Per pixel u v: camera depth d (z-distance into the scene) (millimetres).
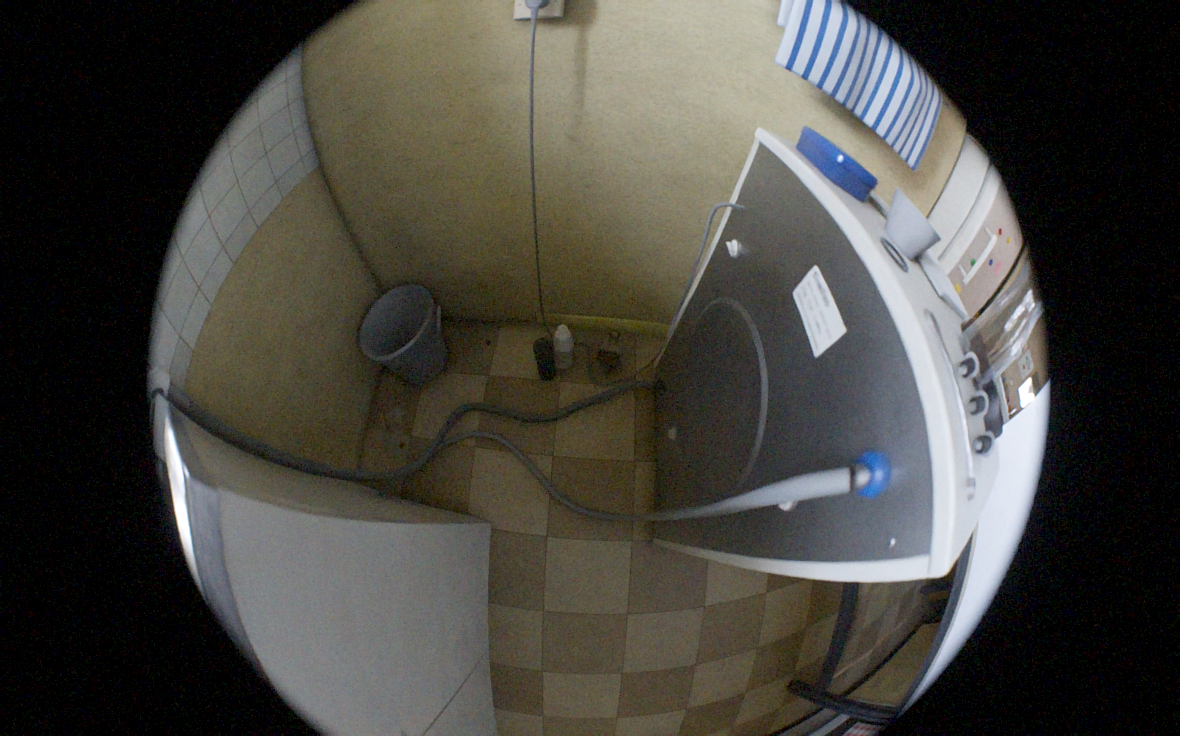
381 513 289
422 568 309
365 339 744
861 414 185
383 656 145
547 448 905
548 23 200
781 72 225
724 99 337
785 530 264
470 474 844
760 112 340
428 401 929
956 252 254
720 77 290
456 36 184
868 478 142
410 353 759
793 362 300
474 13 136
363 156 395
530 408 955
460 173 525
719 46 218
